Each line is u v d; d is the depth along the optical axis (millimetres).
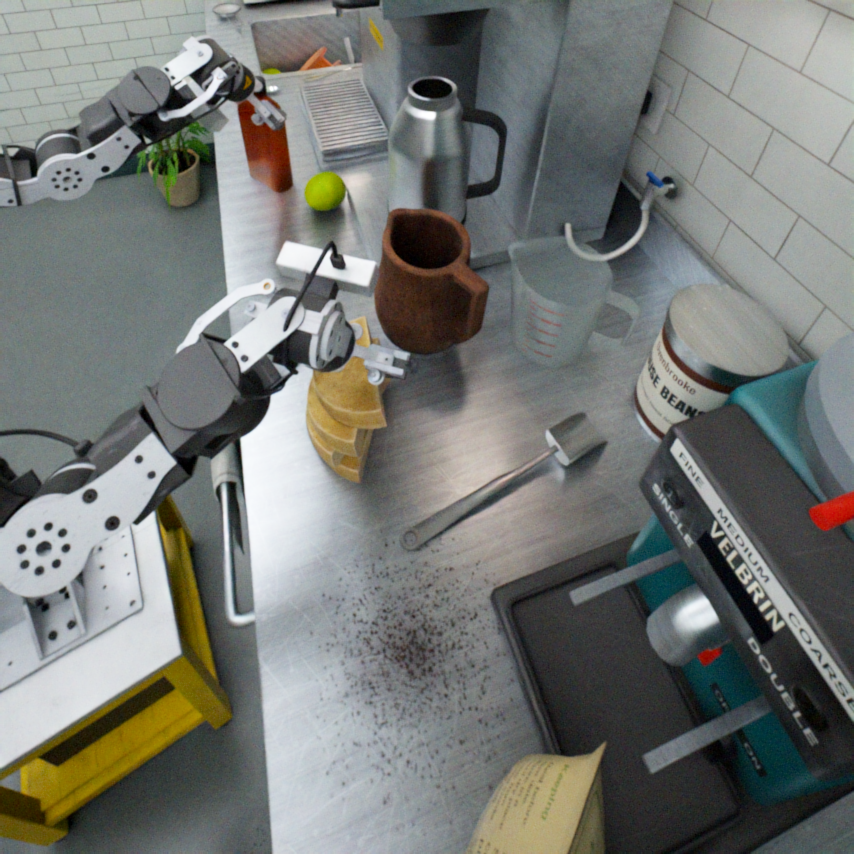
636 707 467
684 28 781
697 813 422
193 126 2229
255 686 1153
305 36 1699
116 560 918
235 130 1184
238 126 1196
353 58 1694
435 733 472
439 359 756
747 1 676
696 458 334
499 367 747
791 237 674
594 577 538
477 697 489
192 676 899
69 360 1746
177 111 706
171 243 2152
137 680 811
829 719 269
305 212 985
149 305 1918
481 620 532
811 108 622
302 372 739
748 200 726
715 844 413
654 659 491
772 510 311
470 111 807
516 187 874
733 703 423
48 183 673
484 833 338
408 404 705
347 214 982
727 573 319
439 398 711
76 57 2127
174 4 2125
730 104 728
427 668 504
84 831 1003
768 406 359
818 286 651
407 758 461
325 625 528
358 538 586
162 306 1915
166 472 408
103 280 2003
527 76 778
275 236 938
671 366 608
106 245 2139
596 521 600
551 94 726
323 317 451
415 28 680
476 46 1019
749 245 737
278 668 504
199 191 2374
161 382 429
